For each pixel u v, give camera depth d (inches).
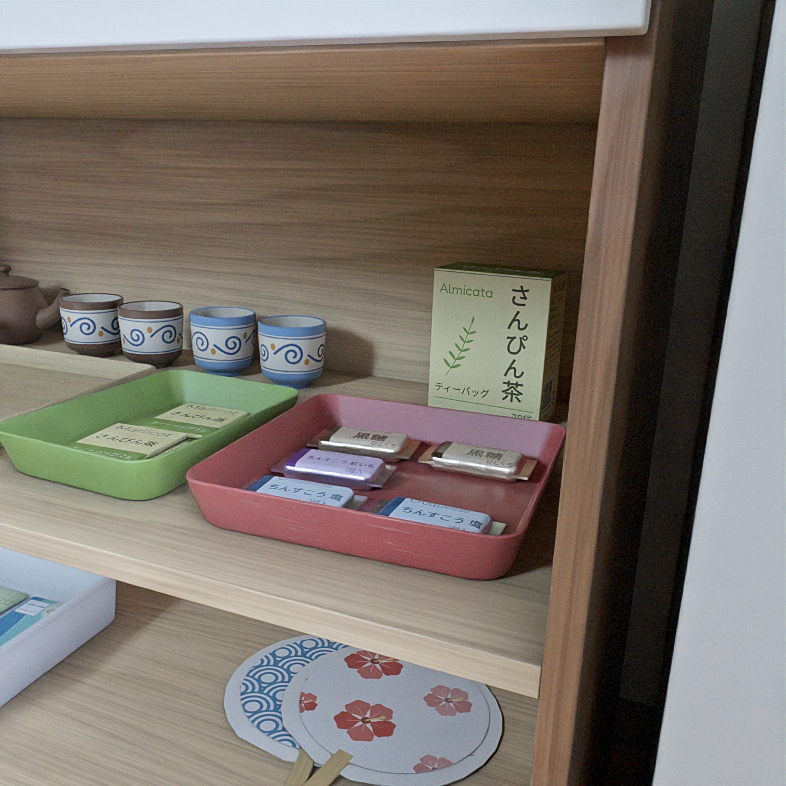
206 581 17.08
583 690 15.12
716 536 8.96
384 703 31.39
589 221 11.99
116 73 17.27
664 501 31.37
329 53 13.15
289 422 24.38
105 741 29.10
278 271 34.99
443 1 11.32
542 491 18.98
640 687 33.82
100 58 14.84
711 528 8.96
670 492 31.18
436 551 17.16
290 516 18.18
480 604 16.40
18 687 31.27
